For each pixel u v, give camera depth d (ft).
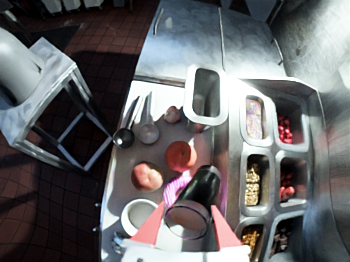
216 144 1.682
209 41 2.175
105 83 5.233
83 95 2.253
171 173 1.562
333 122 1.150
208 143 1.712
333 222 0.942
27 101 1.490
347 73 0.963
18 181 3.591
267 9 3.394
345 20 1.155
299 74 1.974
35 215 3.343
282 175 1.430
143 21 6.569
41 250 3.032
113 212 1.364
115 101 5.042
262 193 1.311
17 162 3.801
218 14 2.494
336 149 1.065
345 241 0.875
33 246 3.038
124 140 1.615
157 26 2.178
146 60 1.922
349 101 0.954
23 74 1.307
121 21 6.471
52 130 4.442
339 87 1.060
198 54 2.052
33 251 3.001
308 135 1.504
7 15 2.514
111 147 4.526
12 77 1.194
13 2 6.266
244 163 1.303
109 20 6.450
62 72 1.680
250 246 1.085
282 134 1.650
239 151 1.348
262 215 1.166
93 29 6.162
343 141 0.989
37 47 1.808
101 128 4.219
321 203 1.094
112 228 1.305
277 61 2.249
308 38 1.651
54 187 3.849
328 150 1.192
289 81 1.482
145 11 6.886
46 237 3.175
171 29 2.181
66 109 4.748
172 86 1.972
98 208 3.881
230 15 2.540
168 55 1.987
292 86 1.538
